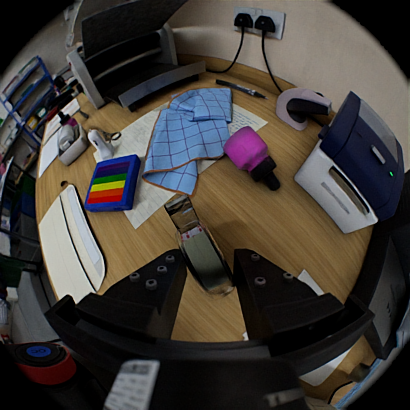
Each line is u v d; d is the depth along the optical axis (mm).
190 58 349
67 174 225
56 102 431
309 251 154
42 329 629
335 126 92
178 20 218
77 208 188
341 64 97
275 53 196
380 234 119
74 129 241
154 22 156
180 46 340
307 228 164
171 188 191
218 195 186
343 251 147
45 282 887
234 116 242
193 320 136
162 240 170
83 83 206
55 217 187
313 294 51
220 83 293
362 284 107
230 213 177
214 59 304
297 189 184
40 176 243
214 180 194
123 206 171
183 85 307
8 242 1037
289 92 184
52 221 185
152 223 178
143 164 211
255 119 238
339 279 134
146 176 200
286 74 229
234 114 245
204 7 139
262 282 64
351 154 88
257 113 247
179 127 229
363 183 89
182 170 196
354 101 82
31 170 1627
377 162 72
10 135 730
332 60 107
